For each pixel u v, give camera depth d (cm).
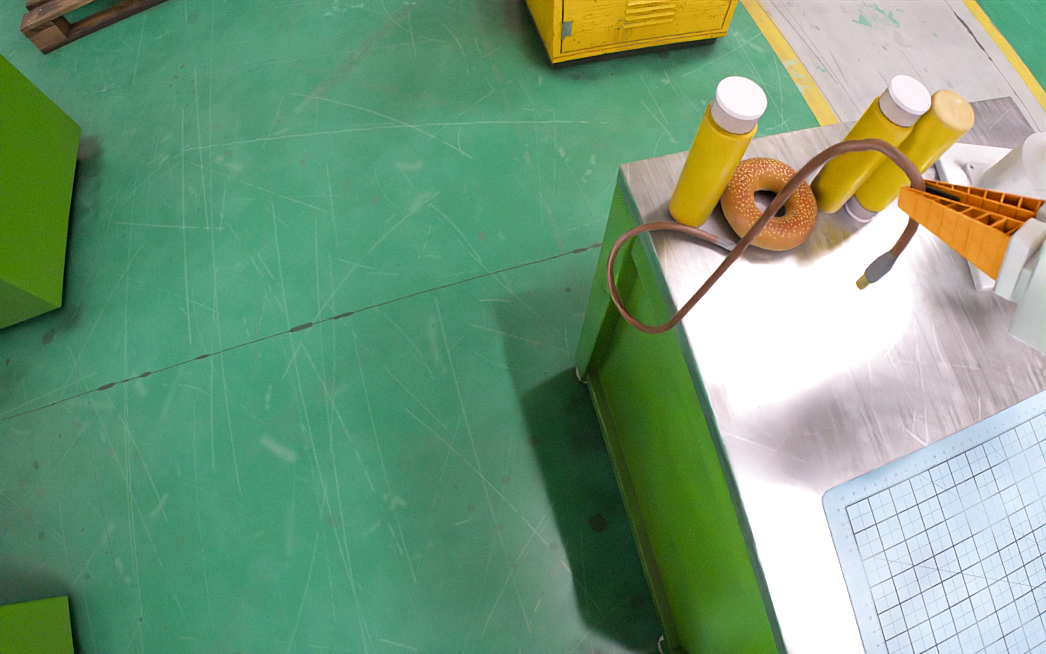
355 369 129.3
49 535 114.3
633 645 109.1
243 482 120.2
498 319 133.2
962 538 41.2
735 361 47.1
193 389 127.5
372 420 125.4
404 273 137.2
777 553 41.7
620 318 82.6
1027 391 45.7
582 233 140.5
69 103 161.5
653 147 149.3
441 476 121.3
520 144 149.6
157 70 164.4
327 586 113.0
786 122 153.3
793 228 47.5
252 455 122.4
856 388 46.1
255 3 173.6
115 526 115.8
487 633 110.2
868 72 161.7
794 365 46.9
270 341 131.6
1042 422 44.4
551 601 112.5
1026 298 20.2
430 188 145.2
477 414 125.9
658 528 92.7
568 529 117.5
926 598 39.7
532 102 154.6
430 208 143.1
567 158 148.0
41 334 132.4
